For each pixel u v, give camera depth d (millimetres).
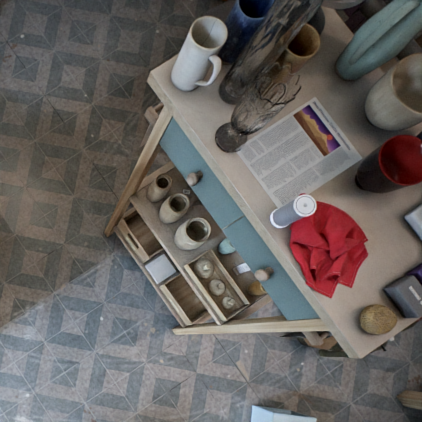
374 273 600
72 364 1446
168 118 683
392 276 599
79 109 1526
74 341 1452
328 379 1435
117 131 1517
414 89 591
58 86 1534
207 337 1450
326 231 583
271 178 613
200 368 1441
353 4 536
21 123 1523
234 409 1428
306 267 588
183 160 719
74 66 1540
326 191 611
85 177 1503
